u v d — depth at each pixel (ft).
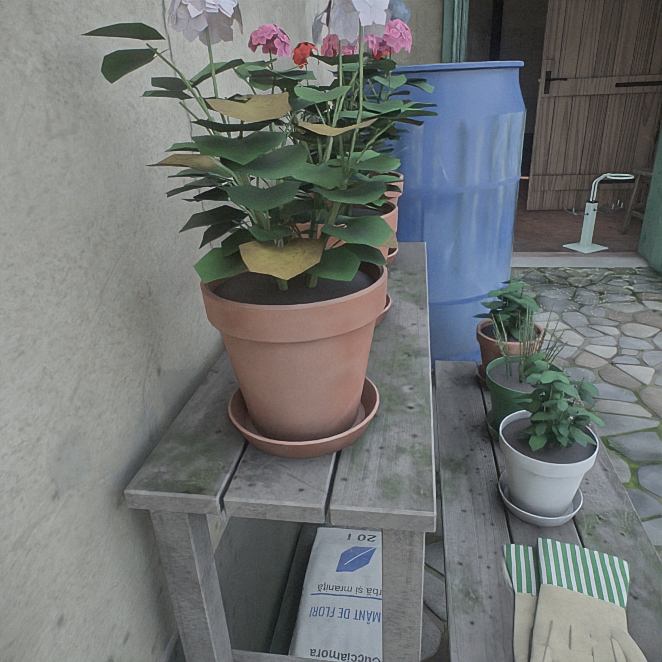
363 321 1.546
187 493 1.600
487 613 2.273
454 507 2.841
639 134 13.768
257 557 3.335
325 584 3.800
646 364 7.011
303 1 4.305
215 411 2.000
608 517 2.727
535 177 14.526
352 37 1.341
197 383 2.347
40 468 1.369
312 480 1.627
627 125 13.724
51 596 1.422
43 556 1.388
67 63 1.440
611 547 2.556
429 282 4.332
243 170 1.200
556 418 2.446
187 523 1.733
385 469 1.657
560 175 14.410
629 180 14.190
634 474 5.127
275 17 3.487
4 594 1.257
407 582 1.691
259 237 1.440
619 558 2.403
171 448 1.805
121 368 1.739
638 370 6.853
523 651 2.094
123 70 1.514
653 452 5.385
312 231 1.516
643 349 7.380
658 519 4.585
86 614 1.579
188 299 2.242
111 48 1.643
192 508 1.608
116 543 1.732
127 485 1.786
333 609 3.611
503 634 2.184
